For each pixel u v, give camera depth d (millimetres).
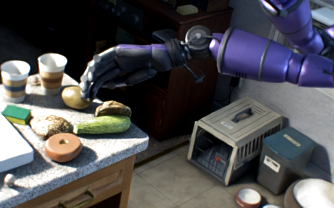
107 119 1705
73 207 1609
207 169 3119
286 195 2936
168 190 2959
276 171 2995
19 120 1692
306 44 1870
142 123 3456
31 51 4006
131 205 2817
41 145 1630
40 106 1799
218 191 3013
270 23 3160
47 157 1588
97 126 1691
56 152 1555
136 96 3333
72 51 3699
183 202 2896
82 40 3603
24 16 4130
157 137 3315
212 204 2917
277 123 3206
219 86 3572
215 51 1673
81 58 3675
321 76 1585
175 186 2995
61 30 3723
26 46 4066
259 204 2942
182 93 3248
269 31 3180
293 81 1629
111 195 1781
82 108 1806
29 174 1514
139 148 1726
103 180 1721
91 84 1762
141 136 1747
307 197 3005
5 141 1547
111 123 1703
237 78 3414
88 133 1717
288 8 1672
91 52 3652
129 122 1732
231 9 3183
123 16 3298
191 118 3444
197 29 1694
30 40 4144
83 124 1686
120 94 3438
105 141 1696
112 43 3678
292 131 3112
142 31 3221
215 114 3112
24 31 4096
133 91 3341
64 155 1556
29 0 4010
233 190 3039
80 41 3600
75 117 1778
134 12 3220
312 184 3030
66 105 1827
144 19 3185
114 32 3714
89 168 1599
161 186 2978
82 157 1614
